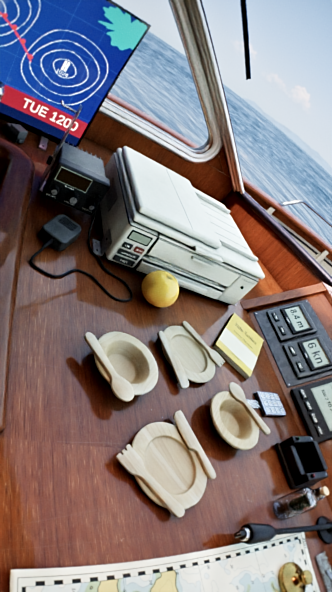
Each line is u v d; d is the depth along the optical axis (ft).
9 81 2.659
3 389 1.300
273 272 4.286
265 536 1.439
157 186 2.594
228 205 4.760
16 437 1.290
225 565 1.385
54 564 1.040
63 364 1.664
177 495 1.479
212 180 4.564
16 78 2.655
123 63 2.751
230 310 3.035
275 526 1.700
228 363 2.483
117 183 2.631
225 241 2.719
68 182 2.330
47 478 1.250
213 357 2.322
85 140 3.754
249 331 2.890
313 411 2.476
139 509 1.374
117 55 2.690
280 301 3.222
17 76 2.645
